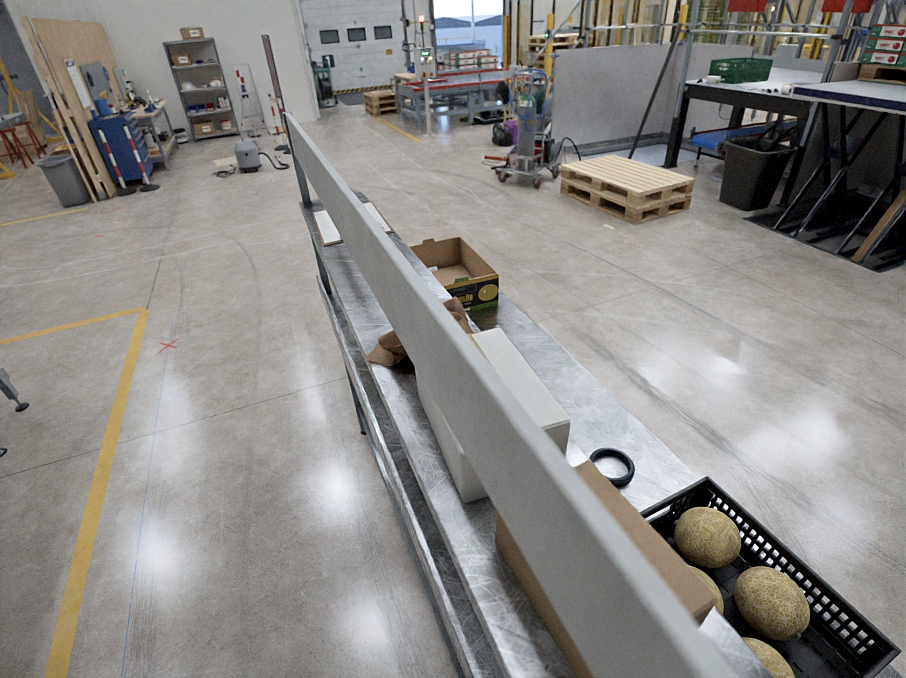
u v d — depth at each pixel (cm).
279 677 154.3
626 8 680.3
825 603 79.4
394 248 58.5
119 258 456.7
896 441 221.6
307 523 203.4
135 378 294.7
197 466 232.7
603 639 28.4
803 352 282.4
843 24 381.0
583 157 668.6
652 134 744.0
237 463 233.3
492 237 448.1
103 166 630.4
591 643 30.3
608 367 280.7
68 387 290.2
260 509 210.3
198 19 854.6
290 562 188.7
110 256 462.4
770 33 435.8
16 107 1101.7
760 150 436.0
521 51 1520.4
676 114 569.4
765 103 469.3
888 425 230.3
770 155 433.2
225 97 928.0
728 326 309.1
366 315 106.0
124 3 799.5
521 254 414.3
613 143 723.9
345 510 208.1
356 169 675.1
